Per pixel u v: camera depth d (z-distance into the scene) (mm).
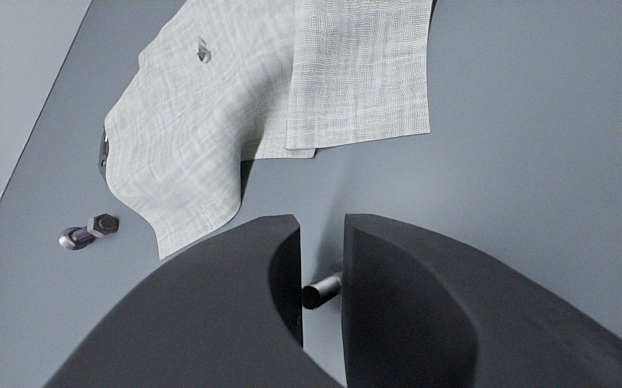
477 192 124
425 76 147
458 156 131
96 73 363
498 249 115
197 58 206
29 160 402
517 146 121
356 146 158
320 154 168
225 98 154
